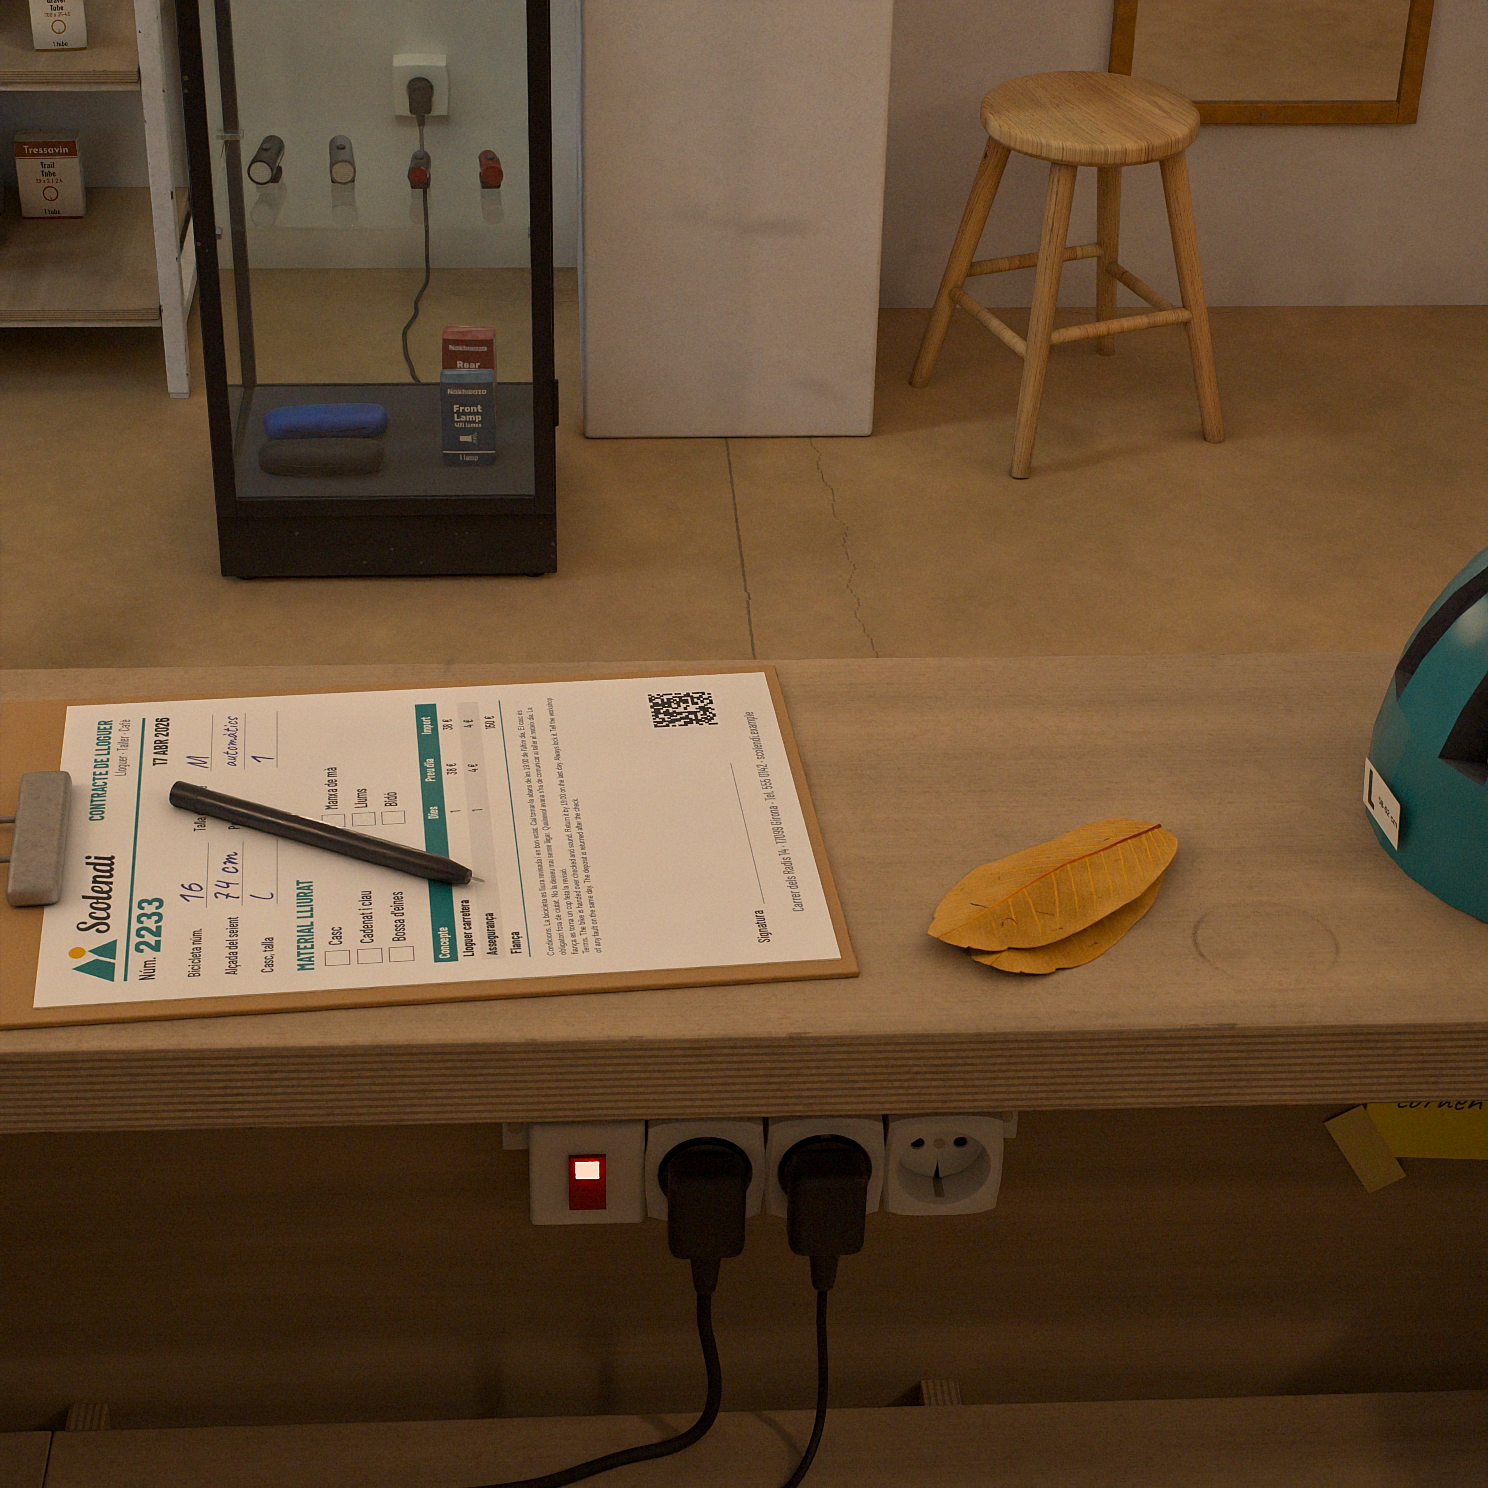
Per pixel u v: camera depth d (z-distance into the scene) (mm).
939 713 1275
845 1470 1335
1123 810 1214
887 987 1108
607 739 1244
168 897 1140
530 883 1154
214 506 3913
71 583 3730
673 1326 1390
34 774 1195
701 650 3624
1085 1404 1373
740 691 1279
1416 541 3905
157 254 4067
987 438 4134
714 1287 1302
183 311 4121
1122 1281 1392
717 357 4047
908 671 1304
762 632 3665
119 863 1159
